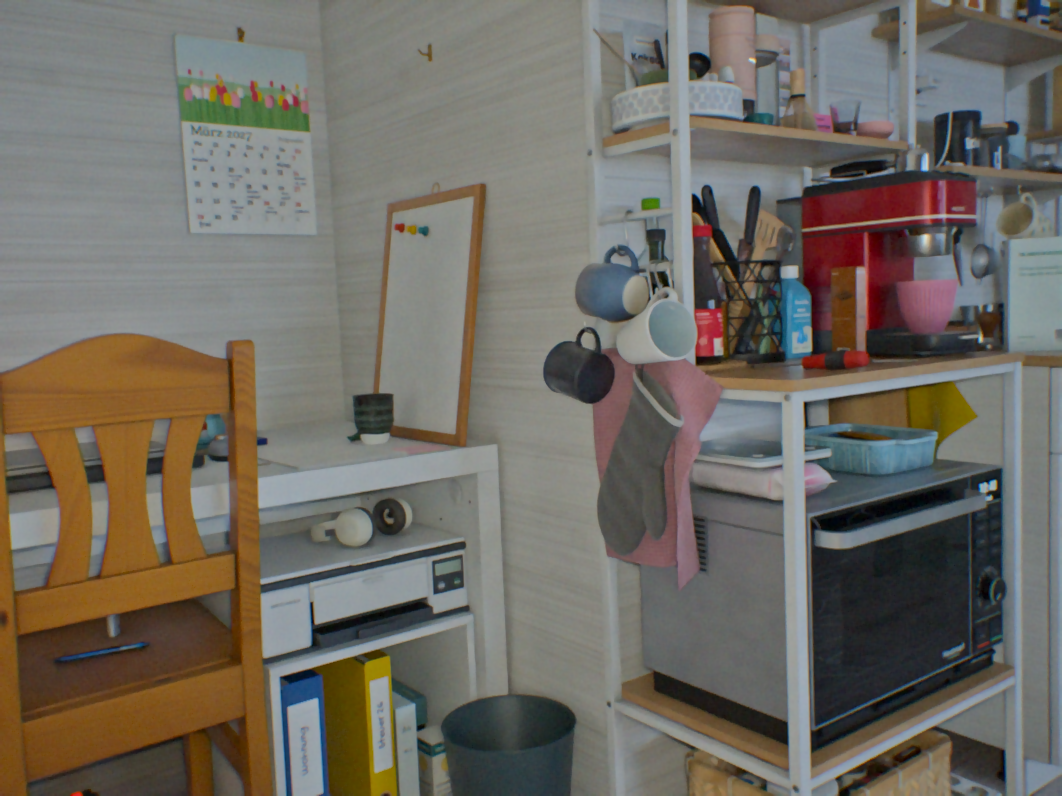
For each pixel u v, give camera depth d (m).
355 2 2.177
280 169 2.266
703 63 1.491
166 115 2.117
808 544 1.305
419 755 1.900
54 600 1.347
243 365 1.446
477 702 1.795
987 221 2.340
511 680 1.926
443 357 1.901
